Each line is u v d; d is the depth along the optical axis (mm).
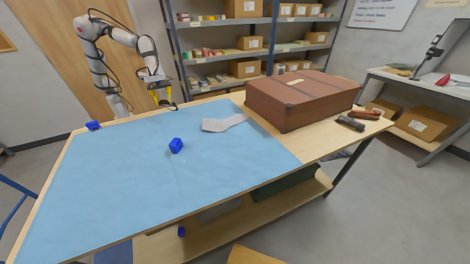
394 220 1160
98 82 970
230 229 981
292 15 1950
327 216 1219
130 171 568
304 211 1262
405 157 1659
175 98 2466
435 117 1436
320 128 733
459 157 1623
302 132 714
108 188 512
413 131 1575
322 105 708
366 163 1619
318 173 1290
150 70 725
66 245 378
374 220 1171
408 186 1381
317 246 1060
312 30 2642
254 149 637
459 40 1350
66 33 1513
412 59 1716
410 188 1364
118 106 1144
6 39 1351
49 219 431
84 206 462
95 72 905
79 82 1816
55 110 1879
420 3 1507
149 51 712
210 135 716
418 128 1528
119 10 1575
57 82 1723
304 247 1061
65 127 2046
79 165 597
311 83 789
